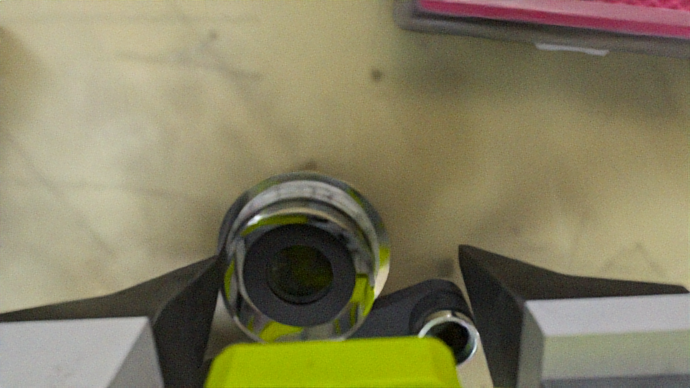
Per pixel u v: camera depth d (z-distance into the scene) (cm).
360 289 14.8
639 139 16.4
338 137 16.5
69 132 16.5
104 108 16.2
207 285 15.0
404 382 6.8
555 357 9.7
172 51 15.7
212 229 17.4
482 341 14.2
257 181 15.6
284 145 16.6
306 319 15.1
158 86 16.0
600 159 16.6
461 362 15.6
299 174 15.3
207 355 18.9
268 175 16.9
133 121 16.4
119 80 16.0
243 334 18.6
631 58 15.7
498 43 15.6
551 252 17.6
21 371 9.2
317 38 15.6
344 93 16.1
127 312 11.3
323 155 16.7
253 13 15.4
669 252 17.6
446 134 16.4
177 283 13.4
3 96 16.1
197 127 16.4
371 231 15.4
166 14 15.4
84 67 15.9
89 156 16.7
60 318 11.2
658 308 10.2
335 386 6.9
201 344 14.2
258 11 15.4
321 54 15.7
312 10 15.3
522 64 15.8
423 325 15.3
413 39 15.6
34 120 16.4
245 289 14.8
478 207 17.2
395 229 17.4
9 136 16.5
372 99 16.1
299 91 16.1
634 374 9.9
